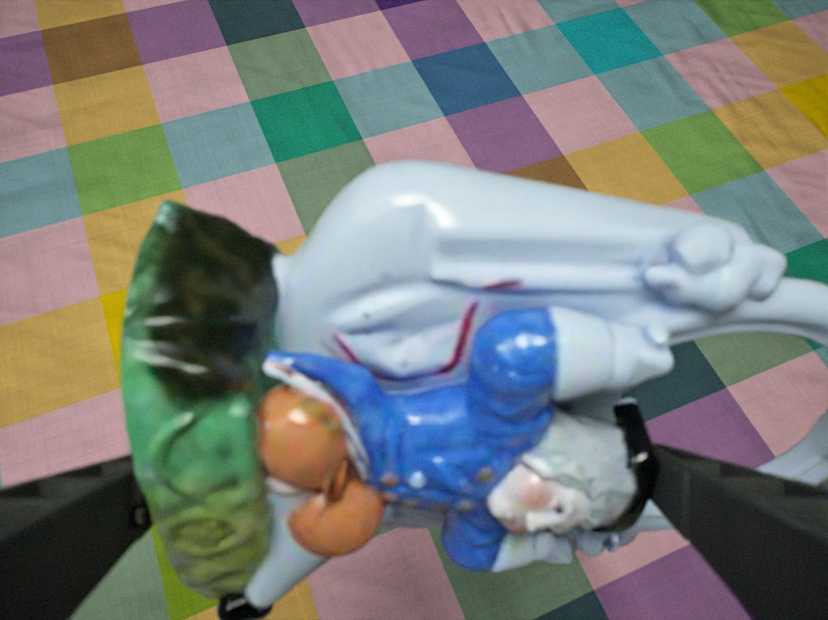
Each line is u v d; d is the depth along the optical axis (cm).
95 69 56.3
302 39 59.4
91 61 56.7
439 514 15.6
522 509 12.1
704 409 42.9
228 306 10.4
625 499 12.2
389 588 36.7
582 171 52.9
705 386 43.8
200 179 50.8
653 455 11.9
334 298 11.0
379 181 10.5
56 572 8.6
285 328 11.8
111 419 40.9
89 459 39.6
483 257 10.6
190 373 9.7
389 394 11.9
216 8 61.0
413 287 10.9
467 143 53.9
